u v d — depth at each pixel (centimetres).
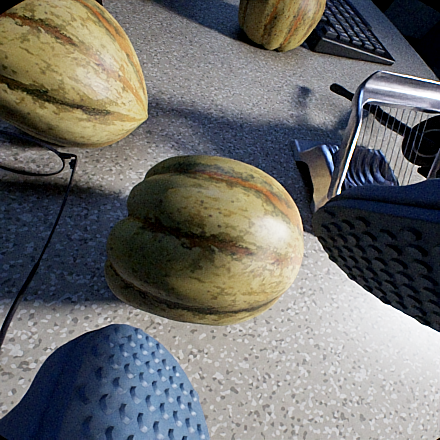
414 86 16.1
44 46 10.3
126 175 17.3
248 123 23.0
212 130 21.4
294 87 27.6
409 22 262.8
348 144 15.8
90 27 11.0
